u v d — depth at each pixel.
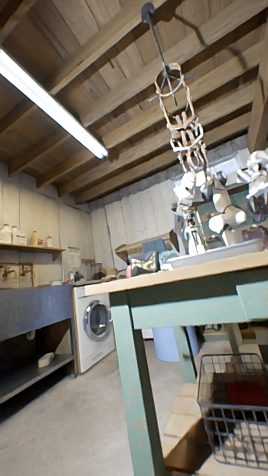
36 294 1.612
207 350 1.804
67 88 1.636
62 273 2.690
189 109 2.077
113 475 0.779
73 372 1.766
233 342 1.024
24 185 2.531
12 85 1.537
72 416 1.204
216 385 0.872
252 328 1.948
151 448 0.476
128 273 0.780
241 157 2.577
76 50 1.392
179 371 1.513
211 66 1.677
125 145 2.437
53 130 2.021
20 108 1.651
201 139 0.713
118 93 1.669
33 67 1.445
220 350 1.752
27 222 2.412
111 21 1.254
